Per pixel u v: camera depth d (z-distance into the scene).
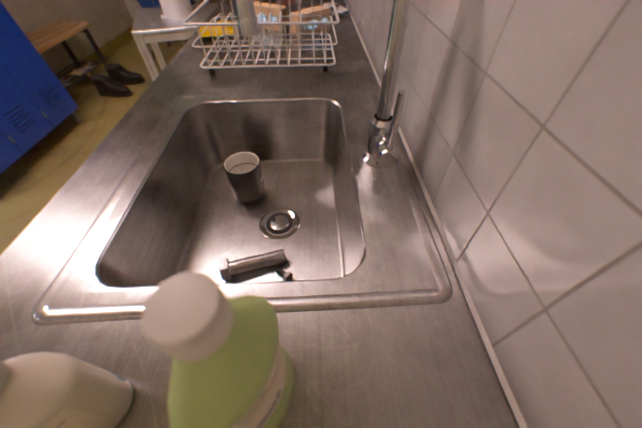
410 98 0.502
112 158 0.507
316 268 0.548
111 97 2.570
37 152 1.995
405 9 0.333
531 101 0.225
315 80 0.734
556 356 0.211
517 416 0.252
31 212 1.612
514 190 0.247
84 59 2.913
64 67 2.682
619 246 0.165
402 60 0.537
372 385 0.270
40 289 0.335
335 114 0.667
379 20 0.700
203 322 0.103
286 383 0.236
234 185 0.624
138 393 0.264
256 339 0.147
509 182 0.254
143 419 0.251
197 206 0.647
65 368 0.200
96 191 0.449
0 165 1.657
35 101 1.873
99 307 0.317
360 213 0.418
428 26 0.414
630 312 0.161
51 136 2.133
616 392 0.171
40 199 1.683
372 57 0.795
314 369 0.279
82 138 2.120
